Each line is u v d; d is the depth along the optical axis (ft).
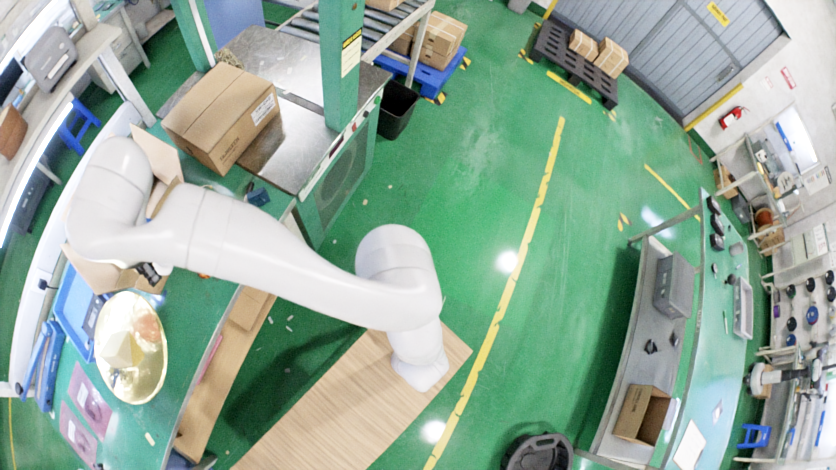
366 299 0.916
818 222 5.981
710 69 7.366
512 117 7.155
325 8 1.668
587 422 5.313
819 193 5.503
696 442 2.944
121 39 3.944
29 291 1.220
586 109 8.064
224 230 0.680
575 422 5.268
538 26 9.126
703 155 9.815
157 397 1.907
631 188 7.511
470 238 5.929
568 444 4.591
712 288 3.870
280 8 6.942
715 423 3.127
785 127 5.614
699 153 9.711
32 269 1.281
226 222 0.687
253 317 3.980
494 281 5.778
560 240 6.384
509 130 6.990
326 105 2.698
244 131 2.590
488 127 6.869
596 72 8.250
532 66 8.095
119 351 1.525
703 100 8.717
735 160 8.934
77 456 1.228
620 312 6.233
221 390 3.675
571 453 4.546
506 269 5.903
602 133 7.898
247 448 3.974
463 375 5.152
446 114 6.720
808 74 3.015
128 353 1.641
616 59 7.750
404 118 5.607
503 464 4.536
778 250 8.948
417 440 4.655
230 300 2.364
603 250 6.600
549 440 4.704
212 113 2.344
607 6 8.166
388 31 3.747
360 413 2.898
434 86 6.338
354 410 2.895
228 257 0.696
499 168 6.571
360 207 5.649
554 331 5.745
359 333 5.010
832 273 4.333
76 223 0.400
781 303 7.861
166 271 0.990
